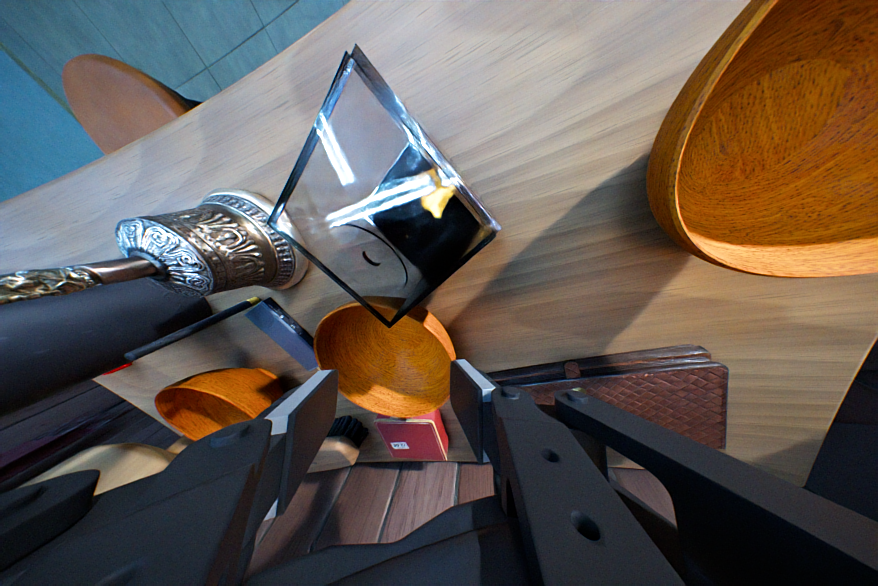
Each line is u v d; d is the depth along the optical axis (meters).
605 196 0.135
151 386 0.326
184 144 0.163
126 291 0.192
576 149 0.127
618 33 0.107
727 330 0.160
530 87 0.118
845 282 0.139
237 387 0.222
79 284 0.110
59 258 0.233
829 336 0.153
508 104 0.123
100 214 0.202
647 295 0.158
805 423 0.184
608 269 0.154
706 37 0.105
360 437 0.289
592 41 0.109
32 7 0.938
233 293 0.223
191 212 0.144
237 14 0.824
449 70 0.120
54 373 0.167
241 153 0.159
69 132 1.126
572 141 0.125
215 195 0.162
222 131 0.154
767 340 0.160
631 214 0.137
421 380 0.198
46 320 0.164
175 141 0.163
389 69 0.124
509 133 0.128
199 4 0.834
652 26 0.105
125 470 0.247
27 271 0.104
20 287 0.101
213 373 0.228
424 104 0.128
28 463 0.641
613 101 0.116
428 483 0.294
